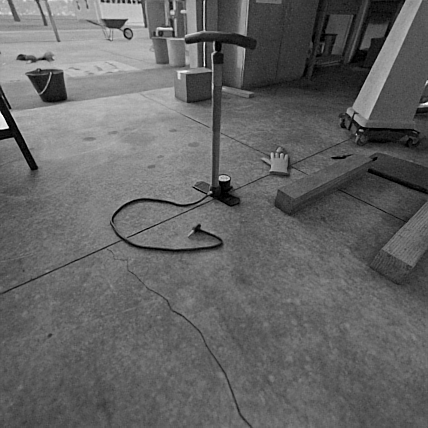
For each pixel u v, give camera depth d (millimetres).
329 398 525
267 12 2389
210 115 2018
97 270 785
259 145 1553
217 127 913
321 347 605
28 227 942
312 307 689
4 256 828
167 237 903
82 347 603
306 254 842
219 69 794
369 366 573
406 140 1632
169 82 3014
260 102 2334
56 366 570
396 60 1316
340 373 562
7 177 1230
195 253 843
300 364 576
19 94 2517
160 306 689
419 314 674
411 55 1298
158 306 689
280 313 674
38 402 517
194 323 651
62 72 2243
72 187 1162
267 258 827
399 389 538
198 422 493
